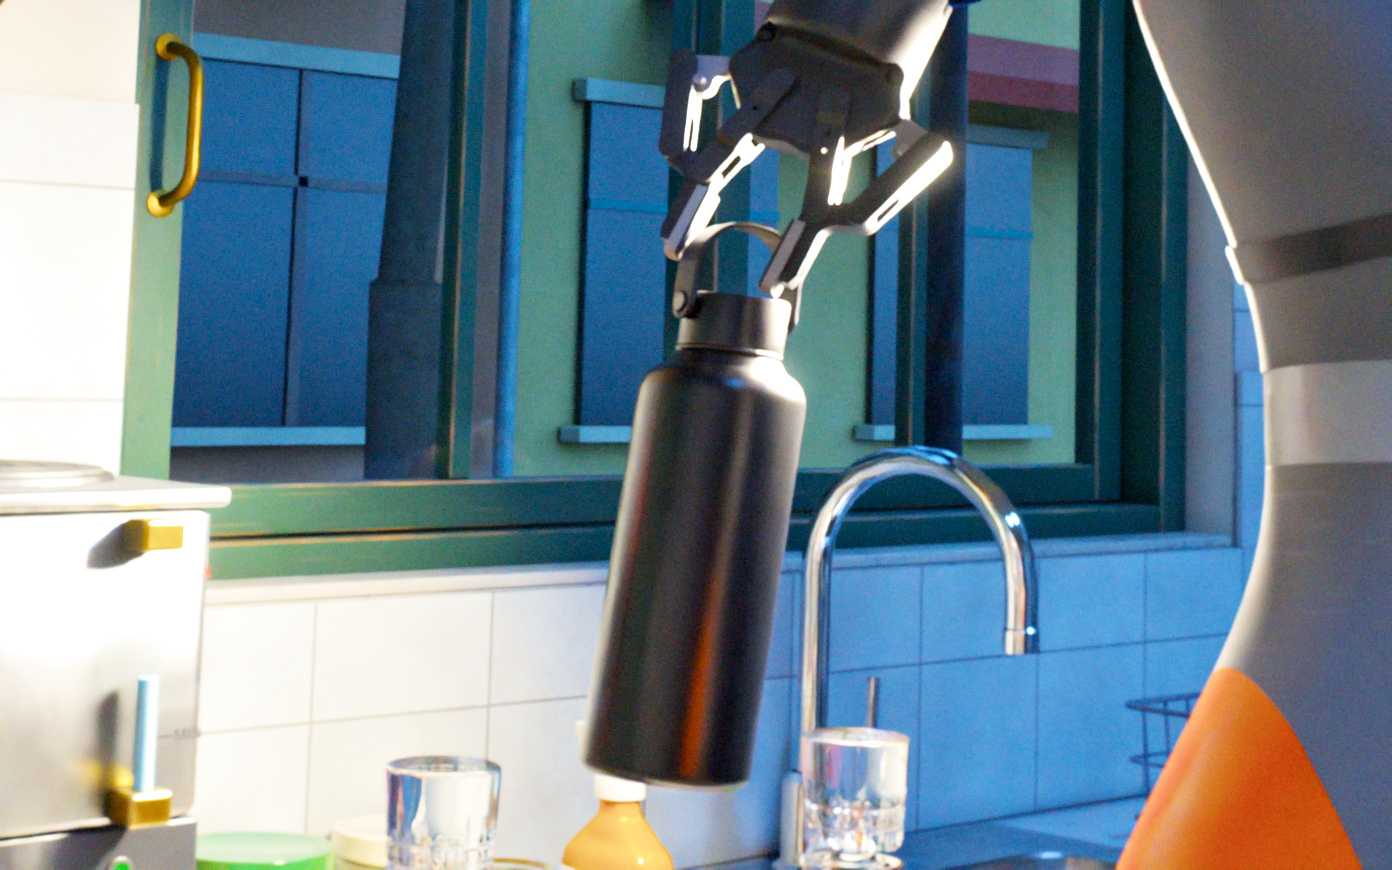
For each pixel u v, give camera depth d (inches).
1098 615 86.70
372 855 61.77
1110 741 86.68
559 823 70.27
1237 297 93.98
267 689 64.22
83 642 47.37
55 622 47.01
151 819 47.08
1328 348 29.05
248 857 59.40
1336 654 27.72
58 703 46.94
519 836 69.31
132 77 63.21
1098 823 82.27
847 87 44.62
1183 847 27.92
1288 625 28.51
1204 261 94.94
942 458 70.62
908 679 80.13
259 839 61.53
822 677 73.36
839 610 78.26
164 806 47.29
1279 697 28.00
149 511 48.62
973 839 78.59
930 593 81.09
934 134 43.98
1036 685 84.27
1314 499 28.92
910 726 80.05
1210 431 93.96
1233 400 93.38
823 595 73.63
